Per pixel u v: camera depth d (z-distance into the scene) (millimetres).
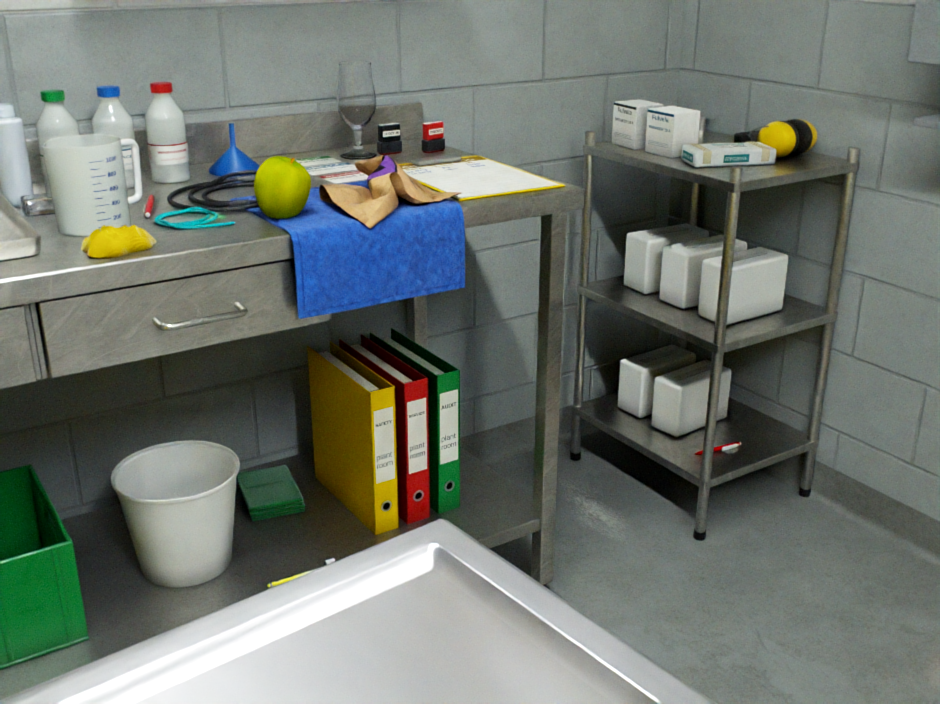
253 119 2104
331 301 1647
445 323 2562
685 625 2132
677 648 2063
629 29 2585
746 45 2514
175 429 2249
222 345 2247
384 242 1670
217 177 1957
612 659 562
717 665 2016
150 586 1916
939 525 2328
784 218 2525
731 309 2336
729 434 2594
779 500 2604
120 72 1949
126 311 1497
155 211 1717
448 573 654
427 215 1709
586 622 592
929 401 2287
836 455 2540
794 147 2299
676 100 2749
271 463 2362
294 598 613
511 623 609
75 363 1480
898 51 2176
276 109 2142
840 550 2393
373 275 1676
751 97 2534
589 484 2677
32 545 1987
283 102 2146
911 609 2185
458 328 2590
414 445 2062
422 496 2116
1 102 1853
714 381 2278
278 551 2026
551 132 2554
